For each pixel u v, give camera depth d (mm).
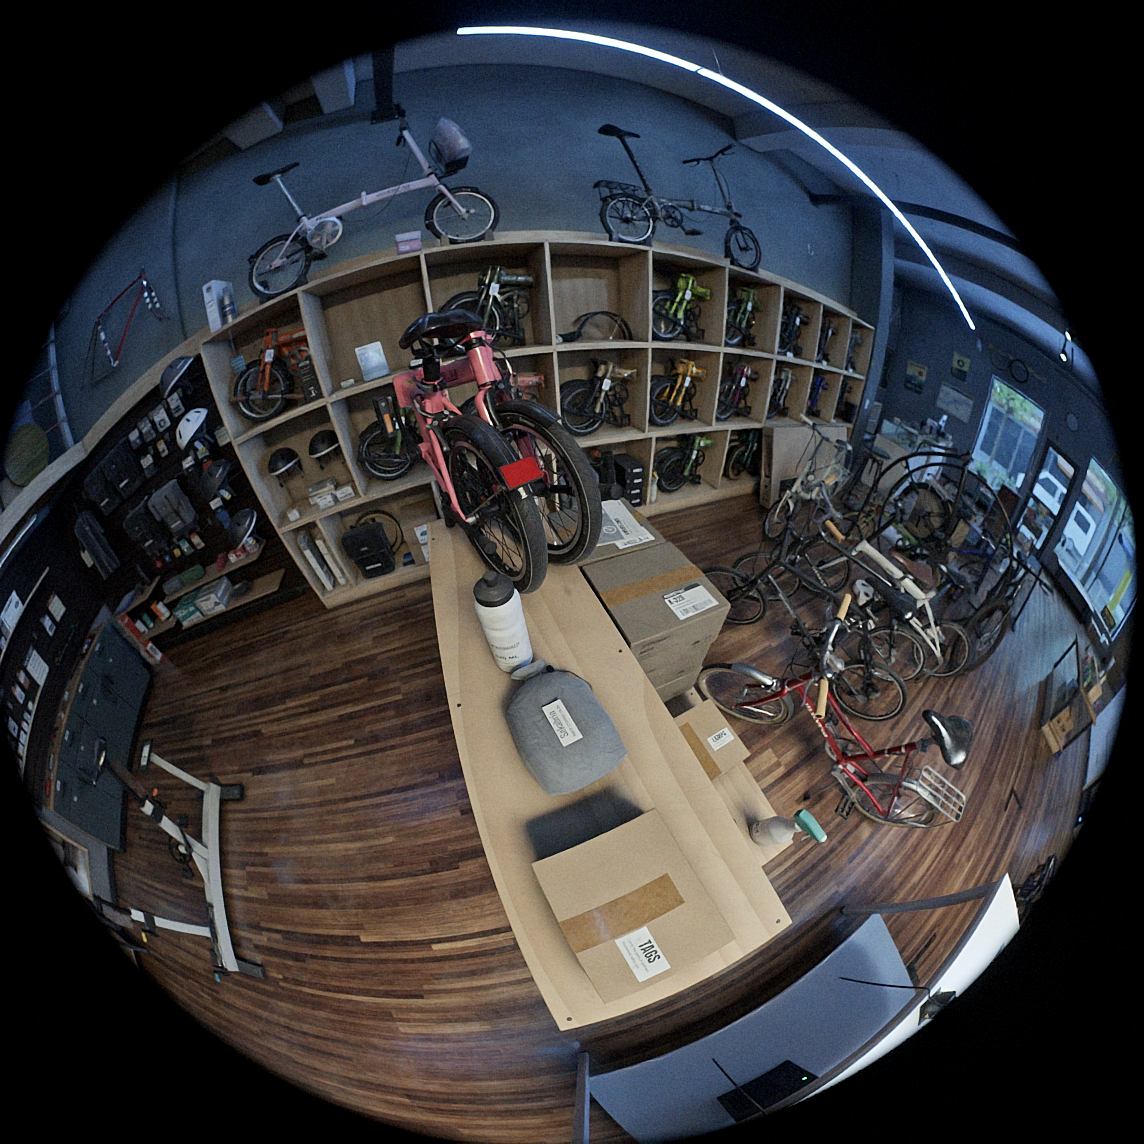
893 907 406
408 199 951
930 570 983
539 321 1679
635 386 2126
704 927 237
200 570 1651
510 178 1024
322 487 1834
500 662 592
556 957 264
